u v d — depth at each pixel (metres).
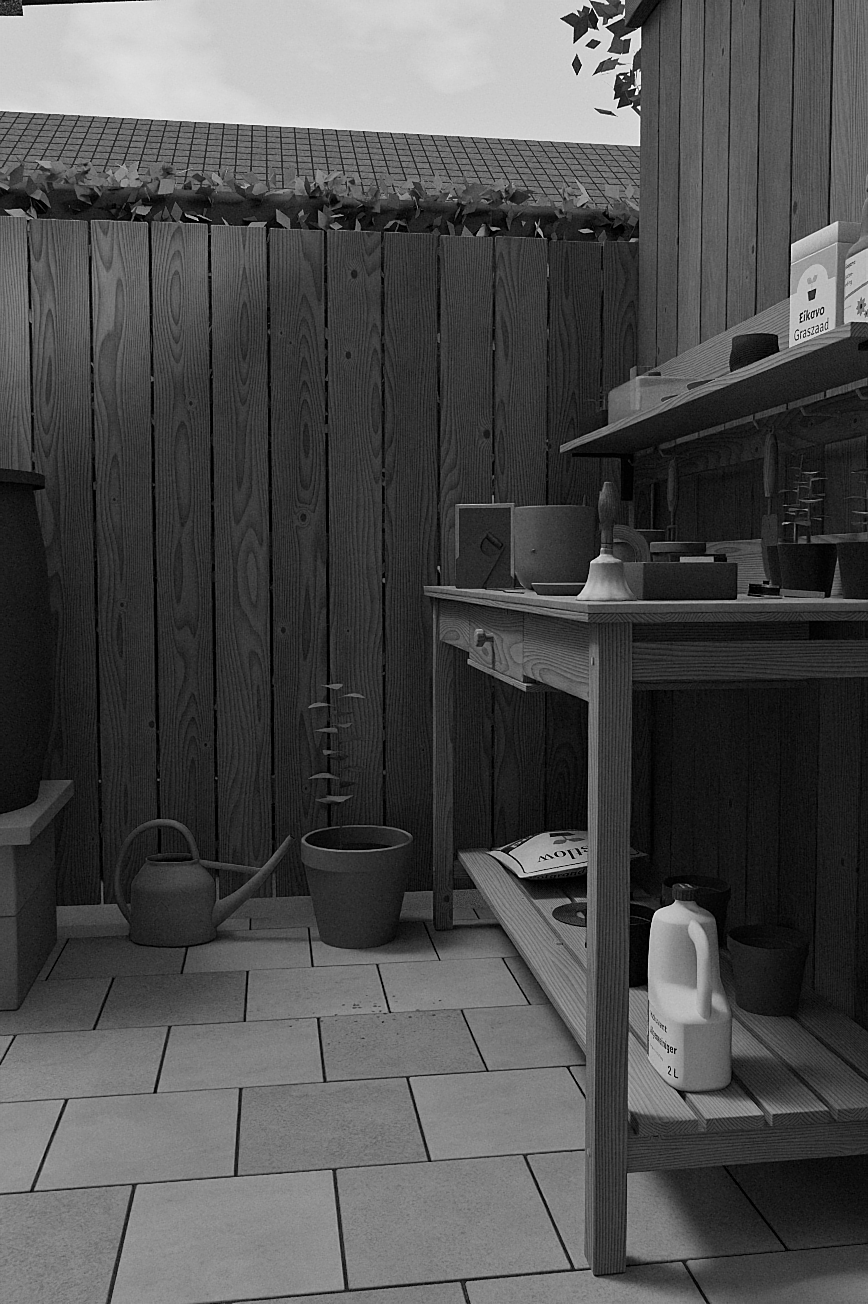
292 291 2.933
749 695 2.379
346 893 2.725
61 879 2.939
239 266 2.910
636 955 1.956
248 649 2.972
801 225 2.121
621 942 1.460
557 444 3.057
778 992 1.827
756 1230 1.587
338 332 2.956
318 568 2.986
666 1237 1.570
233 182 3.604
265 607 2.972
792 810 2.181
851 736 1.956
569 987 1.963
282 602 2.977
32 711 2.461
